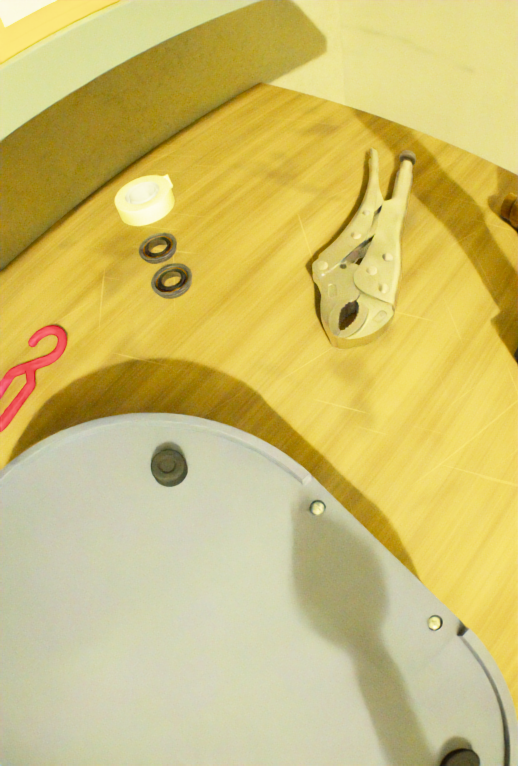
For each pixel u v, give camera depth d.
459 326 0.351
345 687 0.169
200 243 0.427
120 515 0.215
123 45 0.179
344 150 0.472
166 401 0.354
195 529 0.210
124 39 0.177
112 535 0.210
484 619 0.252
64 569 0.202
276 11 0.512
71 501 0.220
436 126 0.662
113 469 0.228
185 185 0.473
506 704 0.152
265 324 0.374
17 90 0.157
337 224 0.417
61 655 0.180
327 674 0.173
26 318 0.415
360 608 0.187
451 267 0.379
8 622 0.188
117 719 0.165
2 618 0.189
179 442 0.234
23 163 0.410
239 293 0.392
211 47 0.486
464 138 0.642
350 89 0.714
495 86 0.529
